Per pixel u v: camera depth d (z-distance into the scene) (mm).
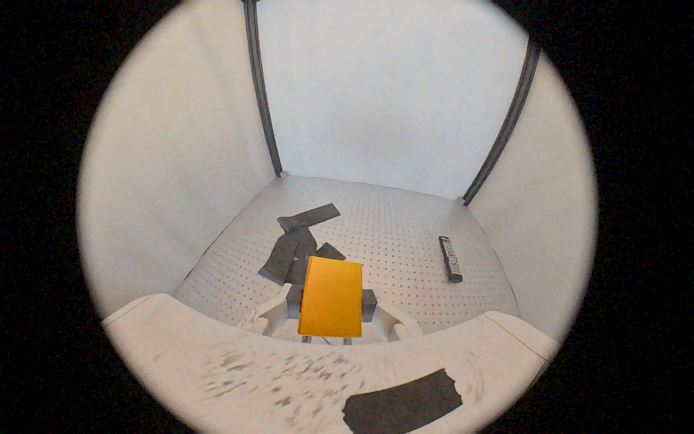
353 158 654
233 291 303
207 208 390
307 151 681
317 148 658
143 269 161
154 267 196
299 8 204
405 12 171
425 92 364
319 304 65
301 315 59
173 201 260
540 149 173
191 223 330
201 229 371
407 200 629
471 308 246
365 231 487
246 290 312
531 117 175
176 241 274
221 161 413
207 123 309
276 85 454
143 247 170
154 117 144
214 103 303
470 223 502
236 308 269
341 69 378
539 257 172
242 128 467
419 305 285
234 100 375
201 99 253
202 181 354
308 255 372
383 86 395
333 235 474
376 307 66
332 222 520
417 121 454
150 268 183
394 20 205
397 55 297
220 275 332
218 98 308
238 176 517
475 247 401
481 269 329
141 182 158
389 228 496
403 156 581
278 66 390
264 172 686
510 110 243
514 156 290
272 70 403
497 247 362
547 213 164
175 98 176
